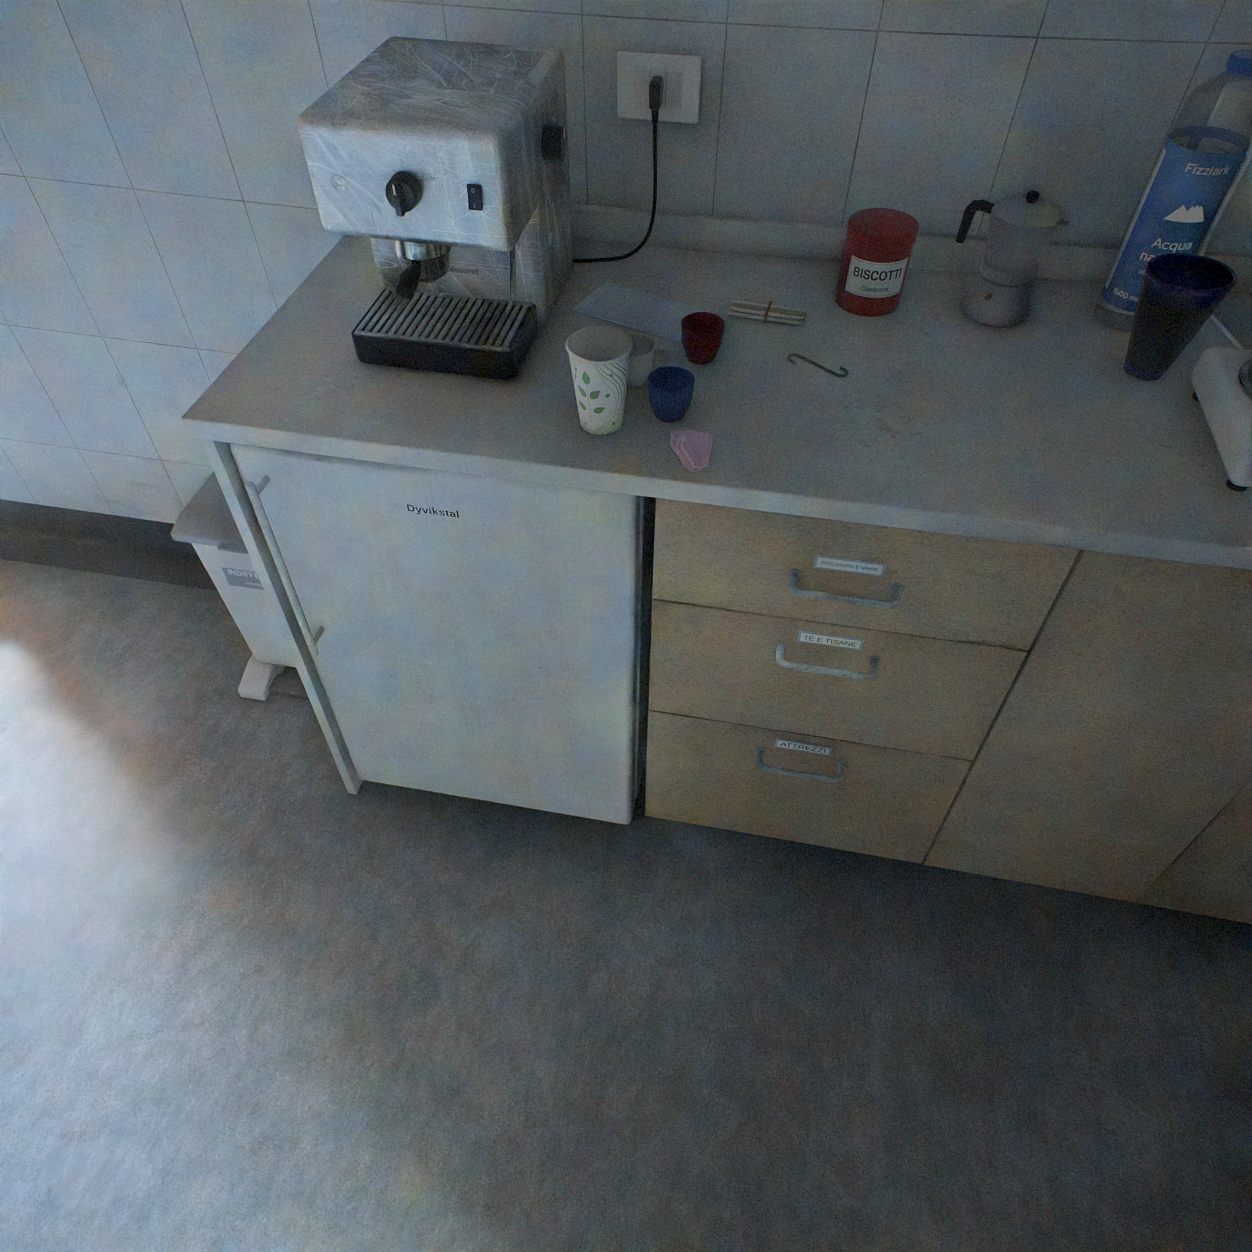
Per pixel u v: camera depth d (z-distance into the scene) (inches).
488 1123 56.19
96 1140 55.77
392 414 45.49
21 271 69.51
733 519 44.06
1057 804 55.55
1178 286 46.11
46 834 69.53
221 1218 53.07
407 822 70.13
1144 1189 54.24
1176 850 56.60
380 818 70.37
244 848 68.67
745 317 51.79
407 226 42.59
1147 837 56.21
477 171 40.12
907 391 46.97
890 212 50.52
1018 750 52.58
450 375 47.89
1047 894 66.41
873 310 51.67
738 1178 54.30
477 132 39.13
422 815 70.54
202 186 61.61
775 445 43.88
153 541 89.69
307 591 54.88
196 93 57.26
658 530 45.50
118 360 73.91
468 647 55.89
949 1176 54.49
